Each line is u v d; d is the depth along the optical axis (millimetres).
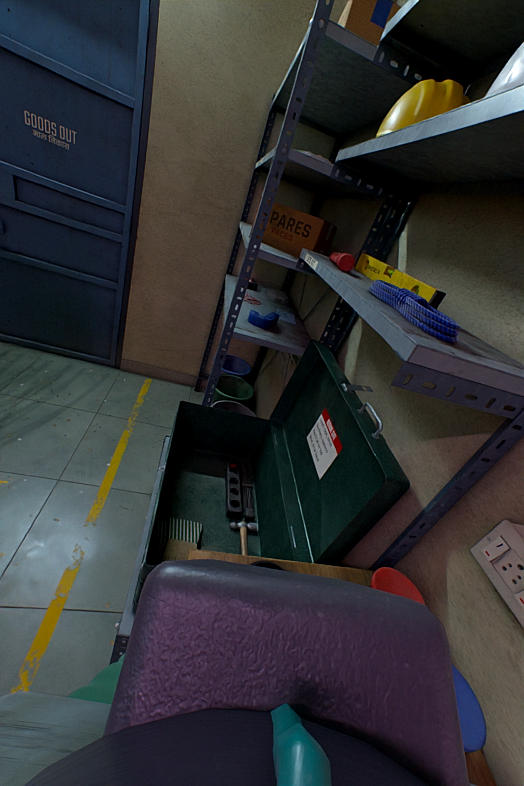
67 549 1342
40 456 1663
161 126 1745
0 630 1085
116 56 1623
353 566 896
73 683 1036
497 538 508
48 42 1590
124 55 1622
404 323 520
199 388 2652
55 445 1749
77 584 1251
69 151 1805
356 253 1336
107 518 1505
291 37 1603
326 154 1858
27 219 1968
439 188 880
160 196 1918
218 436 1456
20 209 1912
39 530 1368
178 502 1221
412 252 962
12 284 2165
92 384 2273
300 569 644
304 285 1921
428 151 669
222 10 1544
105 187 1903
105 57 1623
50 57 1616
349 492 843
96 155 1820
